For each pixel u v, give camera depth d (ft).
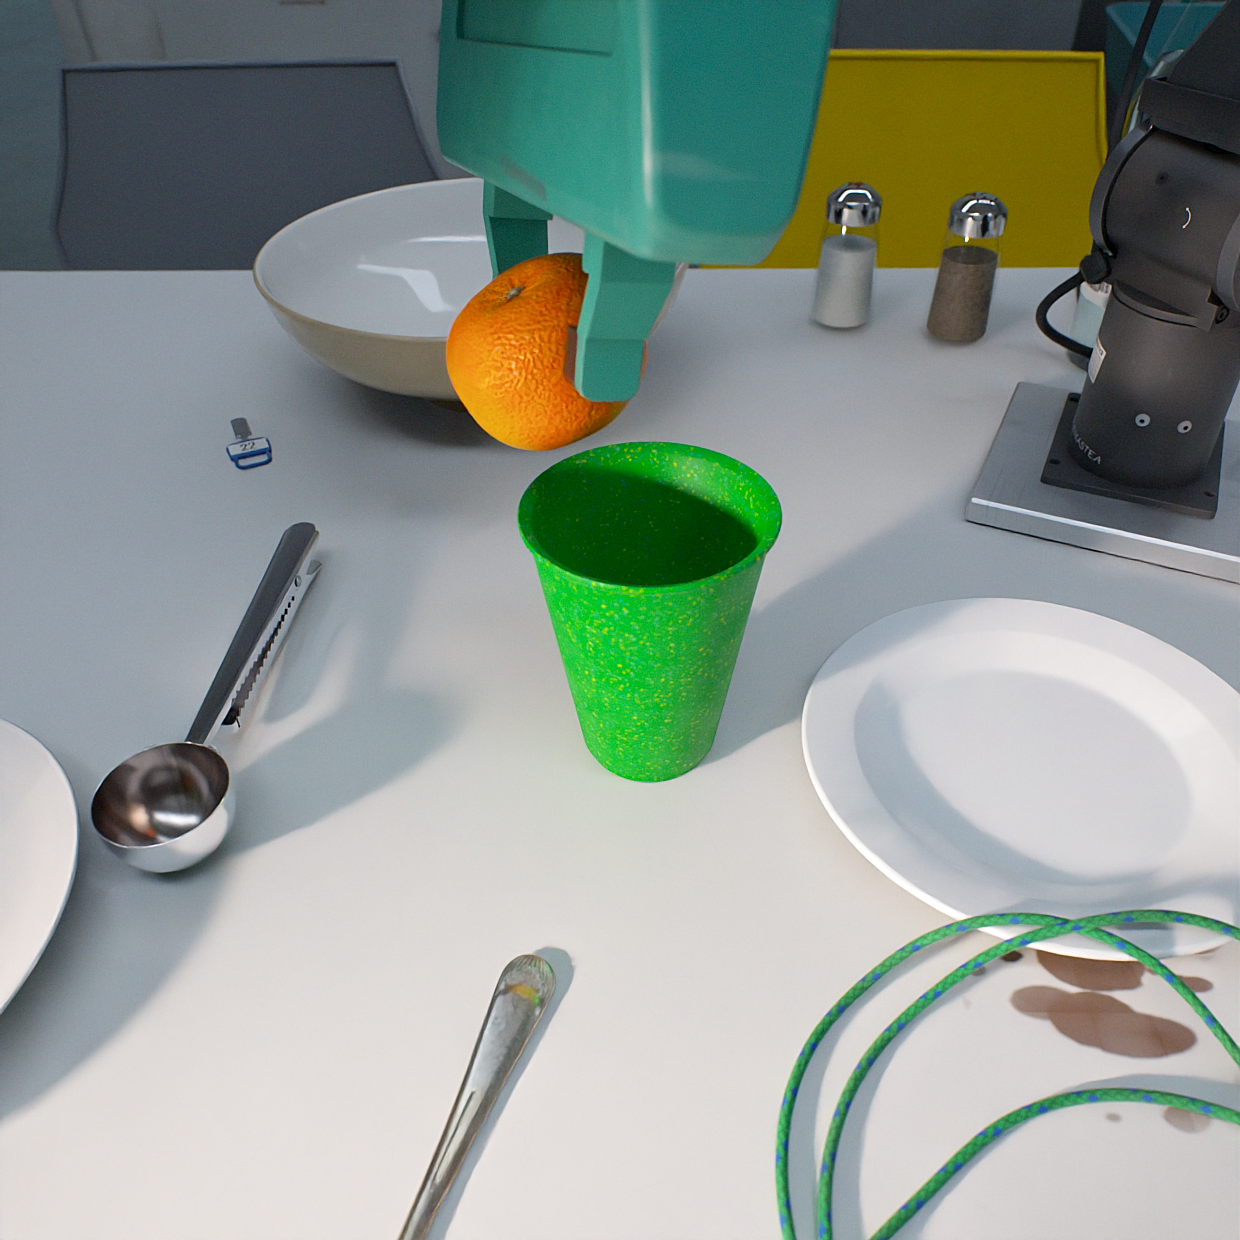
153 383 2.105
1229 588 1.557
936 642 1.398
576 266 1.035
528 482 1.805
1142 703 1.327
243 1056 1.019
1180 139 1.467
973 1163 0.934
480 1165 0.938
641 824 1.231
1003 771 1.252
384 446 1.904
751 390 2.051
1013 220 3.596
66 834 1.153
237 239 3.706
